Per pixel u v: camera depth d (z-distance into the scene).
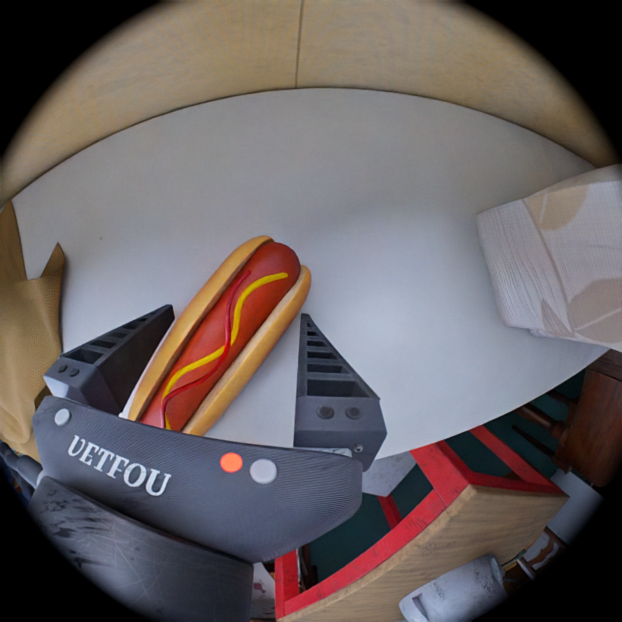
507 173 0.139
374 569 0.207
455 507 0.188
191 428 0.114
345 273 0.140
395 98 0.125
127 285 0.129
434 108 0.128
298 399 0.070
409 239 0.140
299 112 0.123
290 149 0.126
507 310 0.135
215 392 0.117
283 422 0.151
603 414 0.259
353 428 0.061
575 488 0.959
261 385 0.146
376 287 0.143
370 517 1.045
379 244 0.139
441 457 0.251
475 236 0.144
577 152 0.141
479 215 0.124
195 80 0.095
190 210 0.127
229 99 0.117
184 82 0.094
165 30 0.050
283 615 0.234
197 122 0.118
